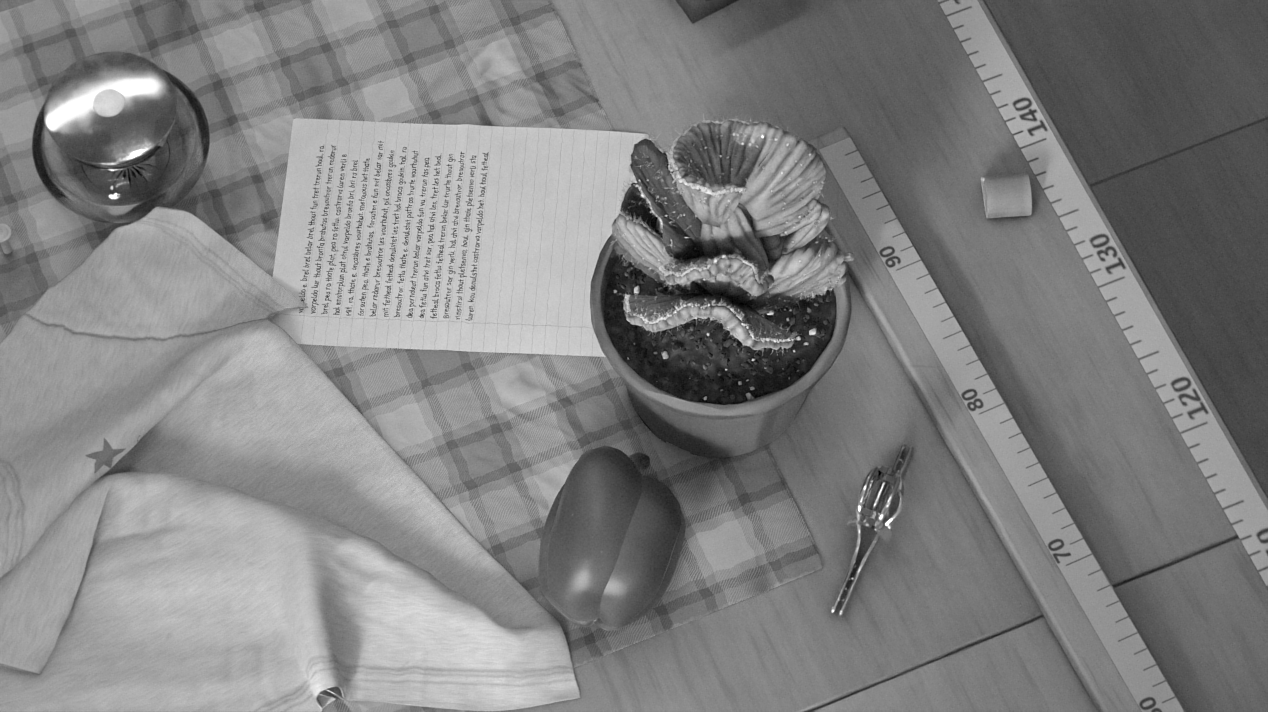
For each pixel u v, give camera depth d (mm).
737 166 1432
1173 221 2382
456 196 1675
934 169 1686
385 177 1682
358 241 1663
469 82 1712
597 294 1539
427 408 1616
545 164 1686
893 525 1585
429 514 1585
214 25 1729
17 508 1557
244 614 1553
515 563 1574
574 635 1555
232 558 1555
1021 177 1667
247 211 1672
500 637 1533
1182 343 2331
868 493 1534
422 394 1620
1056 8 2475
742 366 1530
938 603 1565
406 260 1657
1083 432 1610
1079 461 1603
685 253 1471
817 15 1734
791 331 1541
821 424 1613
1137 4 2476
